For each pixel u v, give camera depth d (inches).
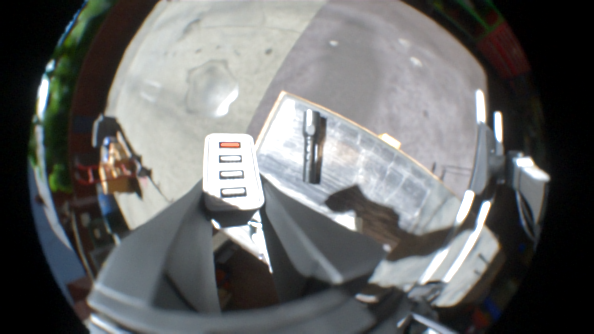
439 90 28.58
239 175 2.91
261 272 47.29
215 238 44.63
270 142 11.56
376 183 10.02
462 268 7.12
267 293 48.06
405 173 9.41
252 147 3.34
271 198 2.45
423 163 32.81
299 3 35.86
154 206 60.84
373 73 34.16
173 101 51.37
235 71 43.42
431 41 25.55
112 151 52.43
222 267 51.82
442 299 7.62
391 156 9.61
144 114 59.01
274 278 2.53
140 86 61.42
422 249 9.21
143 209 66.04
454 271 7.05
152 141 56.93
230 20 42.67
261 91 41.92
